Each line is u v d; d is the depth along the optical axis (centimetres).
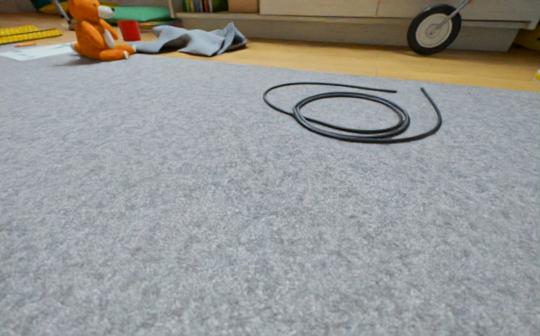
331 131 37.1
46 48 91.5
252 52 83.5
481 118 40.3
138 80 58.9
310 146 33.7
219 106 45.4
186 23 116.6
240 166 30.0
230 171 29.2
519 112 42.1
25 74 64.0
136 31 102.1
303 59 74.6
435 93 49.9
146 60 75.4
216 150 33.1
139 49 82.3
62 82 58.2
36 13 236.4
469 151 32.3
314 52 82.5
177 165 30.3
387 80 57.1
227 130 37.7
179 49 88.8
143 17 137.3
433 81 56.2
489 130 36.9
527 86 52.8
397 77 58.9
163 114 42.7
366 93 50.3
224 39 83.6
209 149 33.3
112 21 143.1
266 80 58.0
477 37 81.2
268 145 34.0
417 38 74.0
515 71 62.1
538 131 36.5
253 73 62.8
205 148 33.5
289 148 33.3
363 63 70.0
